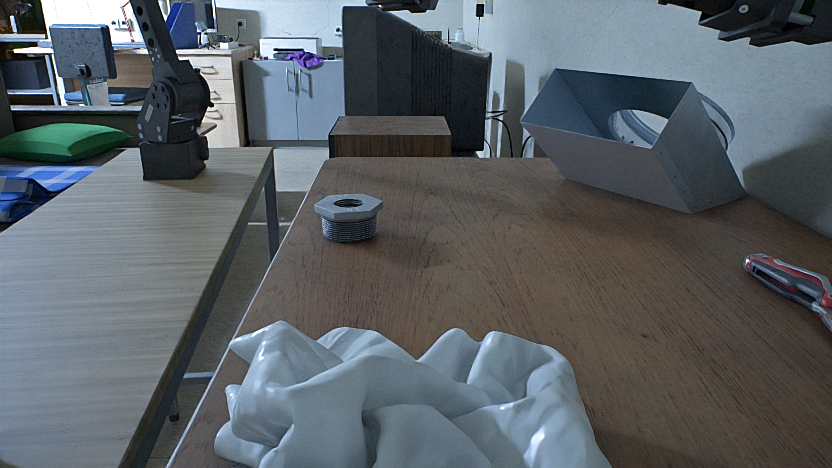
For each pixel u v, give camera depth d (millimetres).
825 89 696
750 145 845
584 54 1612
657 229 682
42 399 479
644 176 717
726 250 623
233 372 408
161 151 1077
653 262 592
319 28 4801
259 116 4486
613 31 1391
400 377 310
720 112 757
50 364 526
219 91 4289
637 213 735
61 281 686
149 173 1089
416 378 324
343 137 1139
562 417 294
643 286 540
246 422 277
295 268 572
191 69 1066
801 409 374
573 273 566
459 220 706
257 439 296
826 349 441
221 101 4314
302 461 257
